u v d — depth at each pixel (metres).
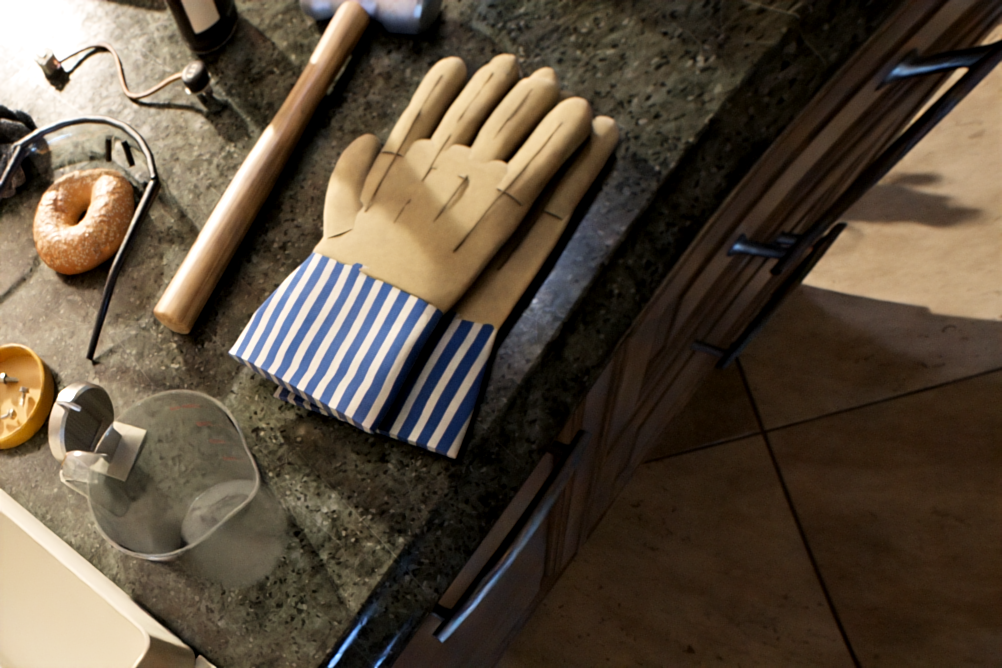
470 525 0.452
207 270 0.529
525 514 0.487
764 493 1.132
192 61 0.601
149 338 0.567
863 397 1.110
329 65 0.519
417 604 0.458
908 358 1.103
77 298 0.606
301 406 0.490
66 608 0.550
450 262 0.444
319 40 0.550
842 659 1.059
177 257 0.569
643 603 1.174
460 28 0.502
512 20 0.487
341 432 0.484
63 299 0.613
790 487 1.121
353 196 0.476
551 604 1.231
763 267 0.916
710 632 1.128
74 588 0.550
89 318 0.597
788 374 1.150
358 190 0.476
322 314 0.472
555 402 0.444
